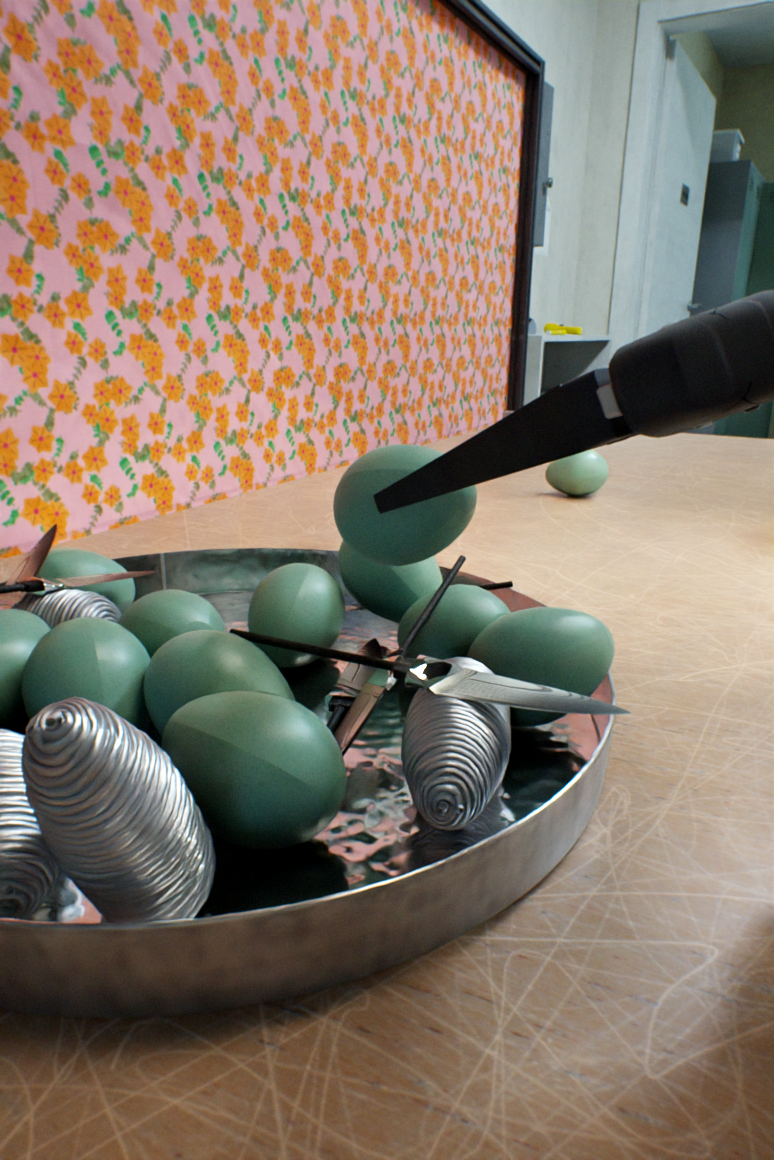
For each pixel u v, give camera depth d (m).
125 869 0.233
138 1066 0.220
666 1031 0.234
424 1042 0.229
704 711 0.431
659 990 0.248
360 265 1.127
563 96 2.924
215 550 0.593
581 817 0.313
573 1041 0.230
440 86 1.250
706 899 0.288
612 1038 0.231
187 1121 0.205
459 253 1.409
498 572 0.673
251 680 0.342
